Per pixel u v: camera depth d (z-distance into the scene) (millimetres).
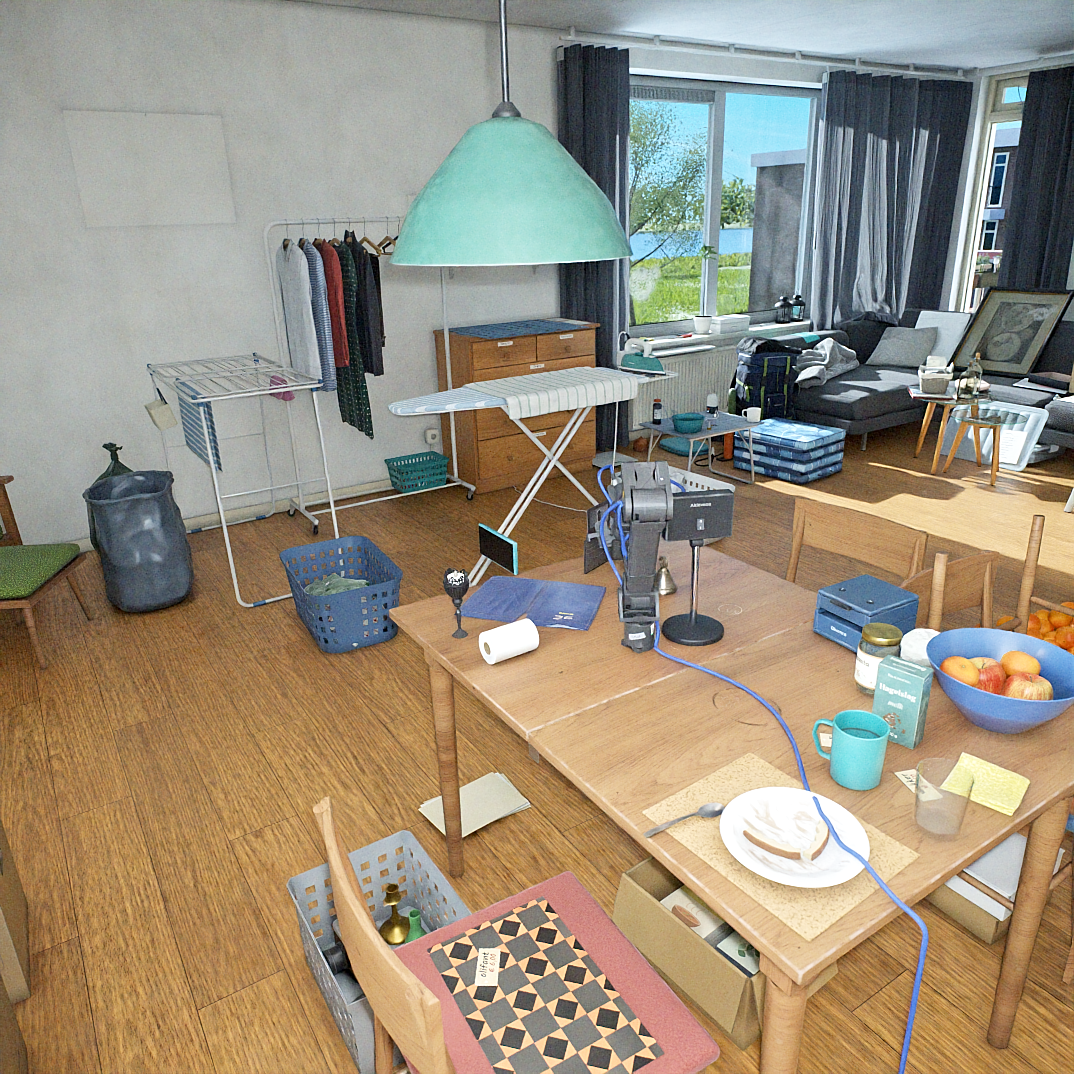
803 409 5943
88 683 3123
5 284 3887
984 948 1905
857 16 4891
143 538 3578
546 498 5019
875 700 1394
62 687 3101
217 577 4029
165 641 3422
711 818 1226
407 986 925
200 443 3697
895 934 1948
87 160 3922
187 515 4638
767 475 5304
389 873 2003
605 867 2173
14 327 3954
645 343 3957
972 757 1320
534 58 4975
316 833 2323
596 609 1883
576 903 1465
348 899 1037
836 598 1687
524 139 1059
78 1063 1702
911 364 6291
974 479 5140
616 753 1384
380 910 2019
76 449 4245
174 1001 1832
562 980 1318
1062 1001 1773
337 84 4422
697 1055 1197
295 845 2280
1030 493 4865
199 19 4004
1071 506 4531
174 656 3301
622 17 4747
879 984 1824
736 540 4298
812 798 1232
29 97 3739
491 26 4780
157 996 1845
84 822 2392
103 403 4252
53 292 3999
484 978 1323
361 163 4605
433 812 2365
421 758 2633
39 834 2350
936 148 6877
